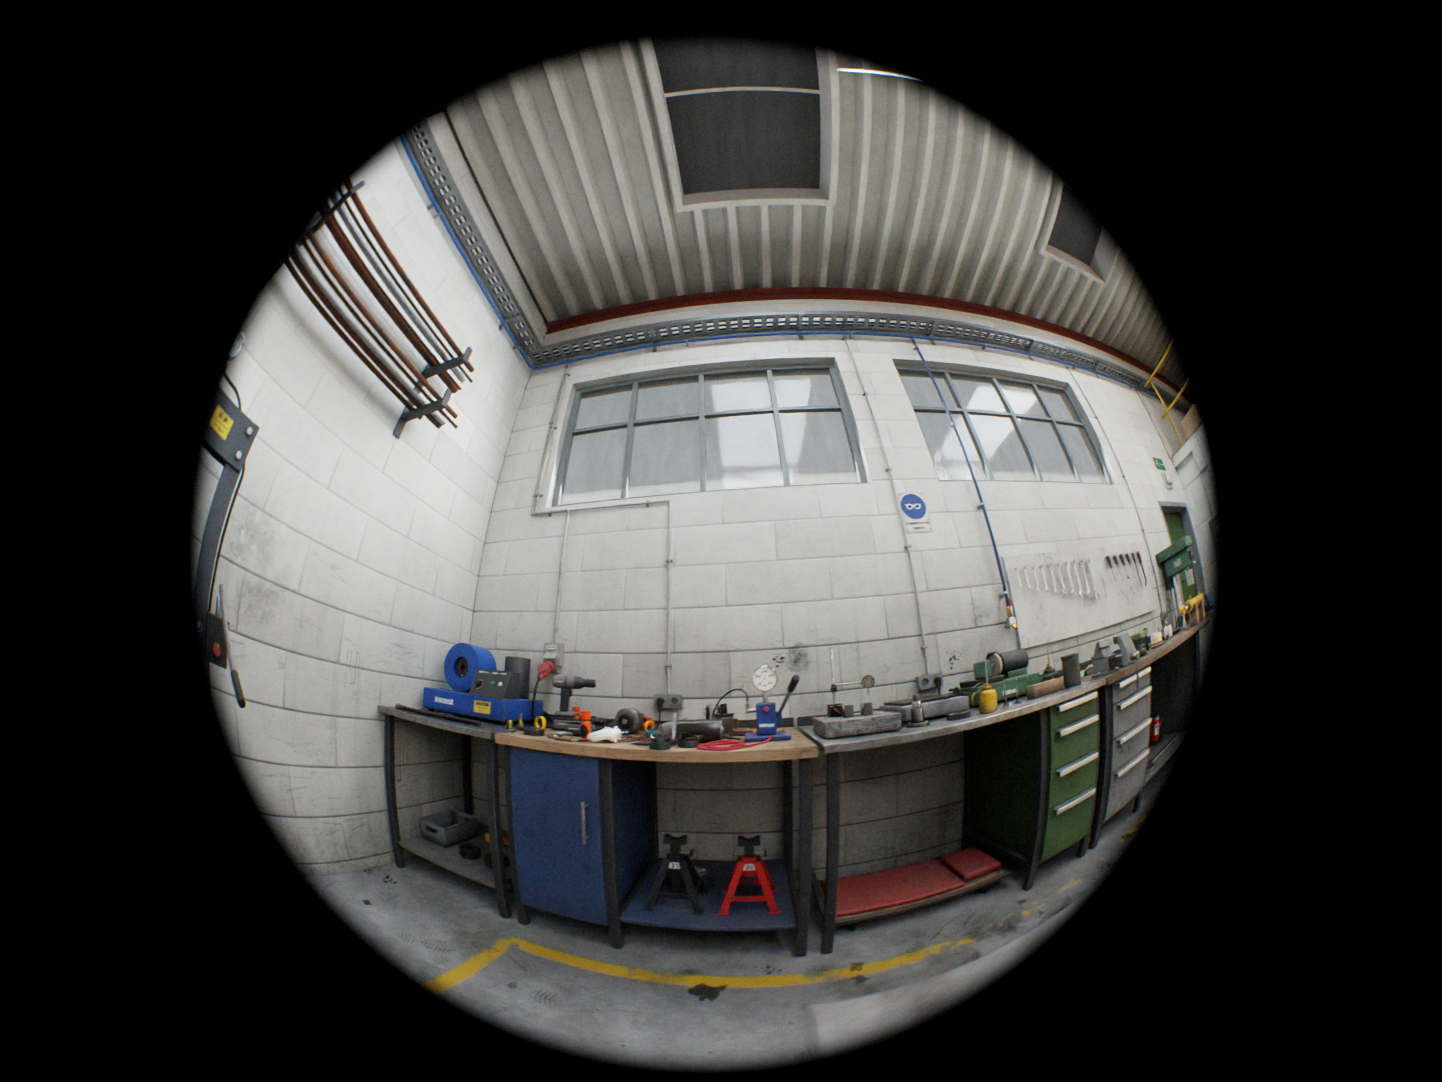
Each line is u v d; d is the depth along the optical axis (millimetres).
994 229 1905
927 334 2701
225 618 398
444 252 1650
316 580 1084
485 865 1198
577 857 1065
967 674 1761
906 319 2575
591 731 1452
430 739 1666
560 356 3035
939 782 1575
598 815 1124
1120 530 1844
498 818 1171
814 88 1240
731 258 2730
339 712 1094
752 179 2282
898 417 2407
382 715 1361
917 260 2569
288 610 908
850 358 2658
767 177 2244
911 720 1244
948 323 2521
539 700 1898
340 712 1100
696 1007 585
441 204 1403
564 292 2933
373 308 1228
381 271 1052
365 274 1023
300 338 813
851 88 1077
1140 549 1730
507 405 2718
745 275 2976
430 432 1869
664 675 1992
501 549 2408
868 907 987
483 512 2444
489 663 1880
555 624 2134
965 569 1973
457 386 1928
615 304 3238
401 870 1026
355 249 929
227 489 463
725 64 1125
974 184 1563
